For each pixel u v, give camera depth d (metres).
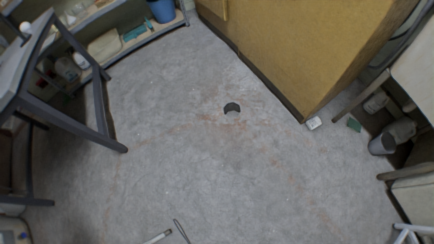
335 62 0.489
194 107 1.017
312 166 0.860
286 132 0.944
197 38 1.300
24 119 0.703
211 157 0.888
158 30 1.234
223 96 1.047
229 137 0.935
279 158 0.883
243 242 0.706
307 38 0.533
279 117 0.984
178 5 1.409
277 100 1.033
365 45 0.374
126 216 0.738
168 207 0.774
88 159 0.866
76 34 0.938
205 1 0.978
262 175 0.847
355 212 0.738
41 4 0.542
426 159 0.577
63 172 0.815
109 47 1.050
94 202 0.753
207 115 0.993
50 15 0.459
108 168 0.848
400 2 0.255
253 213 0.767
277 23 0.613
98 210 0.735
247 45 0.935
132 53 1.266
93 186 0.795
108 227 0.699
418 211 0.526
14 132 0.934
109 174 0.833
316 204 0.774
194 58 1.195
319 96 0.661
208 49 1.234
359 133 0.934
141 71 1.163
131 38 1.198
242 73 1.124
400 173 0.622
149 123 0.975
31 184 0.581
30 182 0.580
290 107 0.949
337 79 0.525
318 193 0.797
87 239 0.648
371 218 0.713
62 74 0.915
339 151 0.890
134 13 1.190
